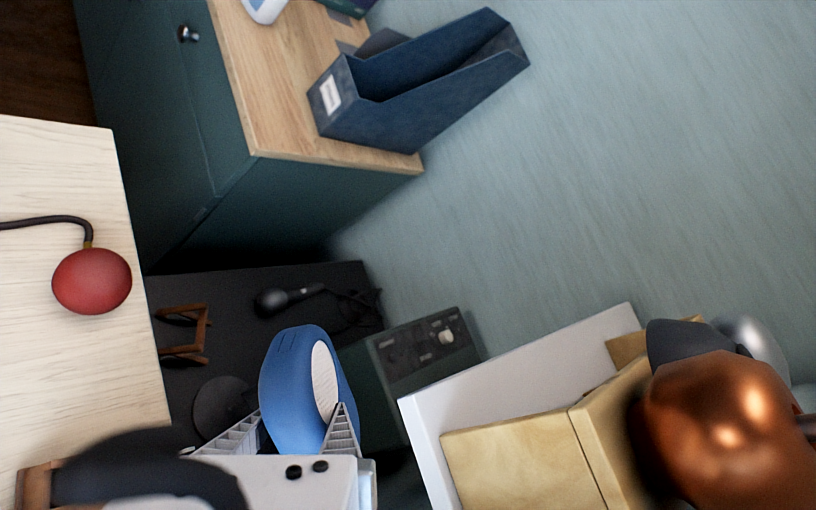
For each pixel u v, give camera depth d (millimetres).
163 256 976
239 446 218
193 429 711
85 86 1367
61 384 429
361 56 913
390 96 912
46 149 507
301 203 951
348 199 1014
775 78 620
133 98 1049
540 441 283
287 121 761
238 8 798
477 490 315
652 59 716
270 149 709
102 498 63
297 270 978
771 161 625
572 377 511
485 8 758
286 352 255
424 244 1039
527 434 288
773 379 256
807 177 603
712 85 666
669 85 702
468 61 874
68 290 427
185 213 885
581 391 512
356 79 830
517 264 886
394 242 1100
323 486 160
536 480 285
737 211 652
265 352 849
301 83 829
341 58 759
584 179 794
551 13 822
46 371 426
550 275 842
